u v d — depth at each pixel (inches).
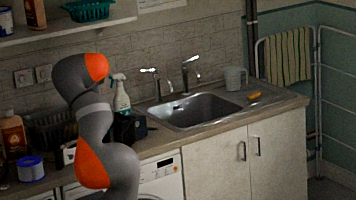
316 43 181.69
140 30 151.82
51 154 131.47
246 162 149.24
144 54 153.94
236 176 148.44
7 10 126.62
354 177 187.38
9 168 126.37
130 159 106.88
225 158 145.33
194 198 142.78
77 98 108.90
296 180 160.14
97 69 111.62
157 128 141.65
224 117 145.83
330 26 180.75
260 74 176.65
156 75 152.63
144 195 135.34
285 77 175.84
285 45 173.35
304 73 180.45
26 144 128.95
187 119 159.09
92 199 126.49
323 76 187.79
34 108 141.17
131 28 150.83
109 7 146.43
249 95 154.31
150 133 139.37
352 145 185.49
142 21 152.08
